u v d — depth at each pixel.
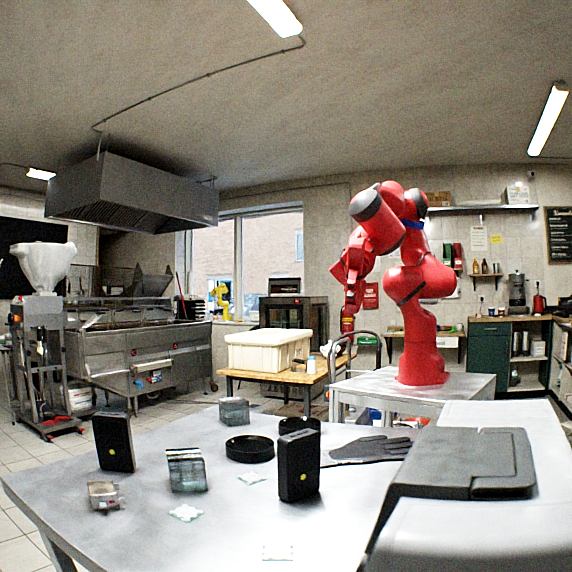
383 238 1.009
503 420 0.422
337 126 3.308
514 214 3.840
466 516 0.223
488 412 0.466
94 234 5.702
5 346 2.663
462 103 2.608
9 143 2.831
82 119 2.737
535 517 0.189
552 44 1.488
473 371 3.630
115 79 2.212
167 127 3.185
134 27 1.661
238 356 2.484
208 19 1.703
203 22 1.726
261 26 1.812
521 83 2.083
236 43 1.979
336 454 0.681
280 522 0.452
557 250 3.568
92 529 0.371
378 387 1.157
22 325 2.481
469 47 1.815
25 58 1.625
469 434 0.365
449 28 1.665
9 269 4.171
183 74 2.299
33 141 2.943
